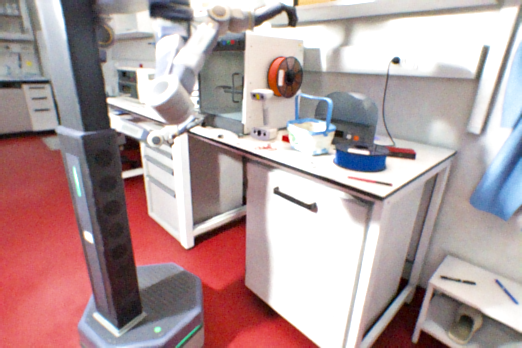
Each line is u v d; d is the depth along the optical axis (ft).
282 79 4.639
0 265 5.970
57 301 5.140
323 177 3.197
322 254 3.683
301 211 3.783
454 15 4.076
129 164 11.989
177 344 3.795
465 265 4.557
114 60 13.211
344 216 3.307
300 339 4.590
